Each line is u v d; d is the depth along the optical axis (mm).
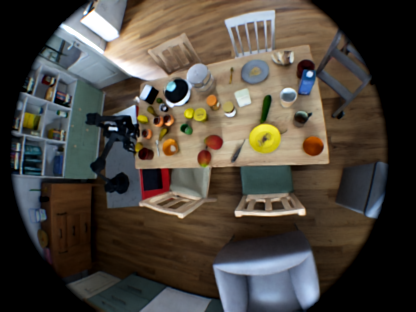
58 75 2168
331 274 1363
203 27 2347
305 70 885
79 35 2708
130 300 1585
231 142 1190
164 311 1460
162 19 2724
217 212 1908
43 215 1938
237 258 1122
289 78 1089
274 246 1133
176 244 2049
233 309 1057
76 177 2389
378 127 1371
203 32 2333
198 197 1571
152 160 1439
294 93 985
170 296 1713
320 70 1384
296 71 1076
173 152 1360
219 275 1121
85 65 2355
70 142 2330
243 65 1232
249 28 2057
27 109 1960
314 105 1008
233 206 1848
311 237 1507
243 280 1172
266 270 1030
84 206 2405
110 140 1181
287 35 1851
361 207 972
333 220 1452
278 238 1260
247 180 1398
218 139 1137
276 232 1642
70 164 2321
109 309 1371
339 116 1493
